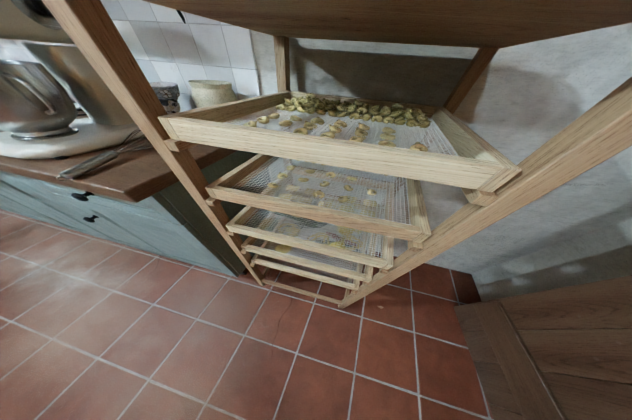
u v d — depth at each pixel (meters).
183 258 0.943
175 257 0.953
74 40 0.168
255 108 0.378
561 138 0.147
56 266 1.023
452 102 0.432
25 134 0.390
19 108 0.339
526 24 0.186
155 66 0.594
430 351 0.818
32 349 0.742
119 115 0.498
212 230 0.619
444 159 0.176
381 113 0.379
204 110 0.270
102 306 0.880
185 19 0.473
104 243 1.162
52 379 0.679
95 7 0.159
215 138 0.231
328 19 0.229
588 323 0.501
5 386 0.658
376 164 0.200
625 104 0.116
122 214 0.561
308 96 0.425
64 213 0.802
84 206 0.603
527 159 0.170
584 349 0.497
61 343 0.763
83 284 0.955
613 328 0.461
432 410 0.676
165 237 0.659
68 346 0.757
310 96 0.430
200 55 0.533
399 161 0.190
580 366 0.496
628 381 0.421
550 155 0.151
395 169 0.199
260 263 0.677
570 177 0.152
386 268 0.404
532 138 0.494
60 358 0.726
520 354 0.620
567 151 0.139
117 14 0.504
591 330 0.493
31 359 0.718
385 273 0.417
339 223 0.320
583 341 0.502
